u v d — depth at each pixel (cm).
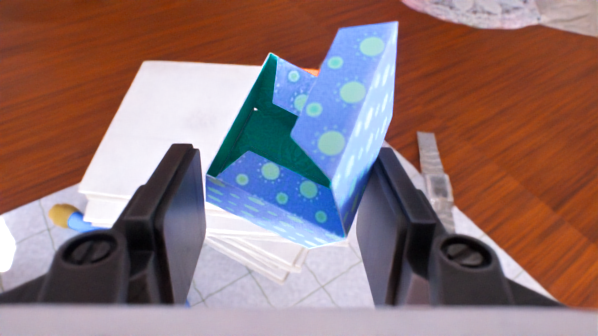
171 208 8.3
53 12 65.8
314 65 59.8
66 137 47.6
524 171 48.2
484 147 50.5
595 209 45.0
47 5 67.1
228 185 9.4
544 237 42.2
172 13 67.4
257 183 9.6
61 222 37.6
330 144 6.8
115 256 6.8
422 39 66.4
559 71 62.8
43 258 37.1
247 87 34.4
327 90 7.3
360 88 7.1
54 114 50.1
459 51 64.7
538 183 47.1
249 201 10.1
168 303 8.6
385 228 8.8
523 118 54.7
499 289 6.4
